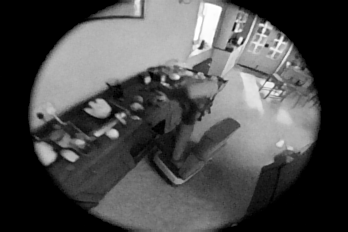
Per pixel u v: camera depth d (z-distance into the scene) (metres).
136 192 1.256
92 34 0.700
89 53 0.767
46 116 0.737
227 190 1.342
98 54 0.825
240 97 2.740
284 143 1.902
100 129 0.779
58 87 0.719
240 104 2.551
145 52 1.191
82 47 0.703
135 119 0.919
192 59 2.176
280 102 2.788
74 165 0.631
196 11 1.413
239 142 1.856
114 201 1.159
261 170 1.461
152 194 1.258
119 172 1.111
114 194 1.211
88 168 0.683
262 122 2.221
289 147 1.781
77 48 0.681
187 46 1.775
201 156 0.684
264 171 1.396
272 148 1.815
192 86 0.330
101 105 0.780
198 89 0.338
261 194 1.124
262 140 1.916
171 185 1.347
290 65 2.852
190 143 0.973
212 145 0.552
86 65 0.800
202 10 2.048
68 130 0.790
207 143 0.570
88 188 0.798
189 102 0.407
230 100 2.618
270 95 2.693
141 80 1.226
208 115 2.223
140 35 1.016
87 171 0.686
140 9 0.829
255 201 1.120
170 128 1.712
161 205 1.185
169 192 1.290
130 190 1.263
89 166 0.656
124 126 0.848
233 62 3.797
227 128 0.589
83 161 0.656
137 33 0.978
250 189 1.356
